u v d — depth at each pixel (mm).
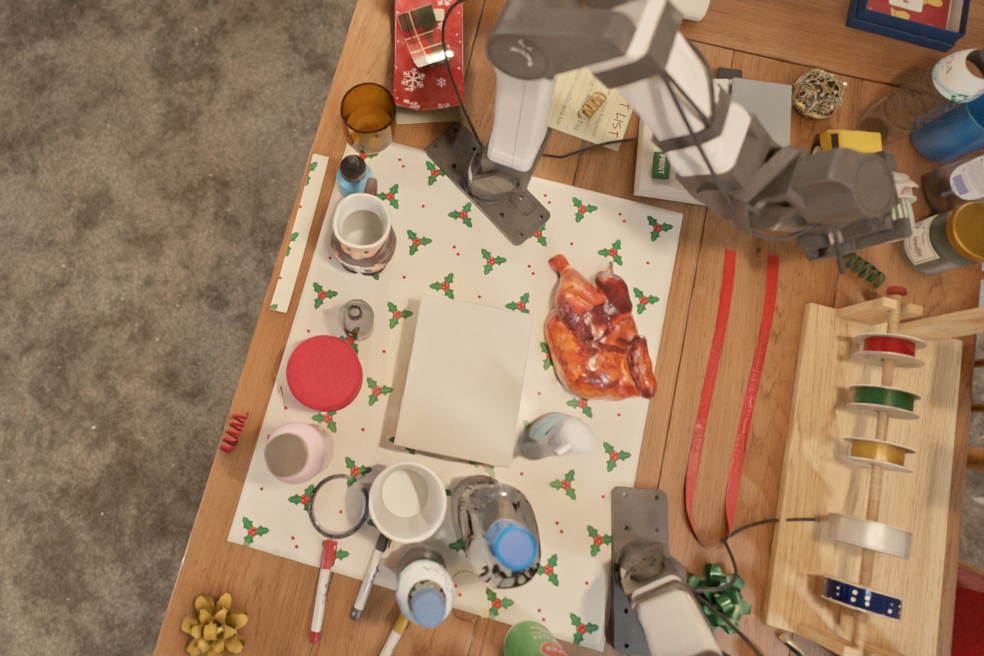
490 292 889
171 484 1579
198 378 1631
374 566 806
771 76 948
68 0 1867
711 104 550
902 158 917
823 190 570
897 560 794
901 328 844
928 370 841
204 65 1814
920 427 826
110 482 1583
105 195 1739
